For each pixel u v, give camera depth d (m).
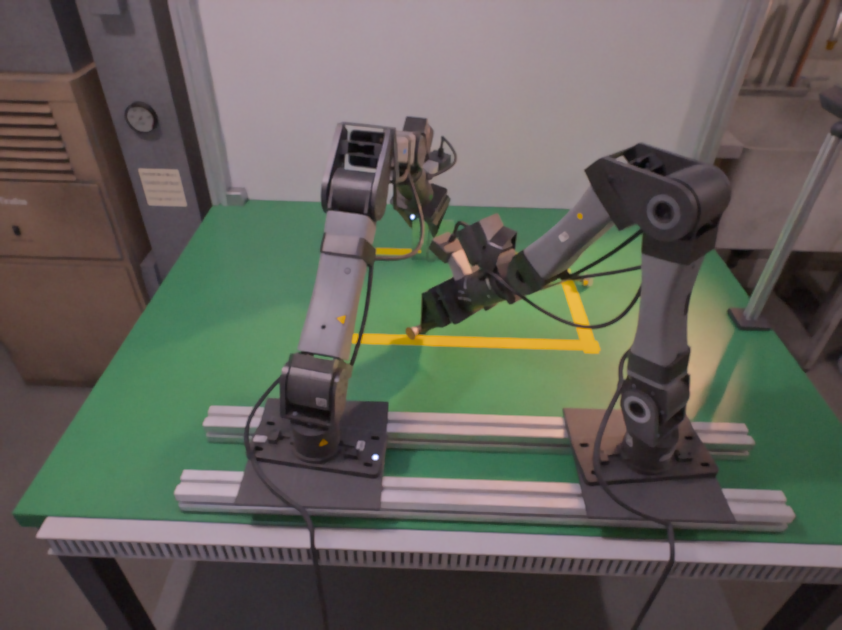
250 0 1.223
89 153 1.485
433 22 1.239
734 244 1.828
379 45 1.271
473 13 1.226
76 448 0.865
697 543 0.764
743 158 1.642
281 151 1.429
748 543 0.765
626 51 1.264
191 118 1.569
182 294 1.177
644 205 0.610
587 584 1.261
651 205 0.604
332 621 1.190
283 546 0.751
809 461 0.870
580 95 1.324
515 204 1.500
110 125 1.559
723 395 0.977
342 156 0.810
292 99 1.349
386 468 0.847
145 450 0.865
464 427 0.858
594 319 1.136
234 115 1.377
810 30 1.942
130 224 1.682
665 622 1.200
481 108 1.349
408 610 1.210
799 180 1.674
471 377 1.001
